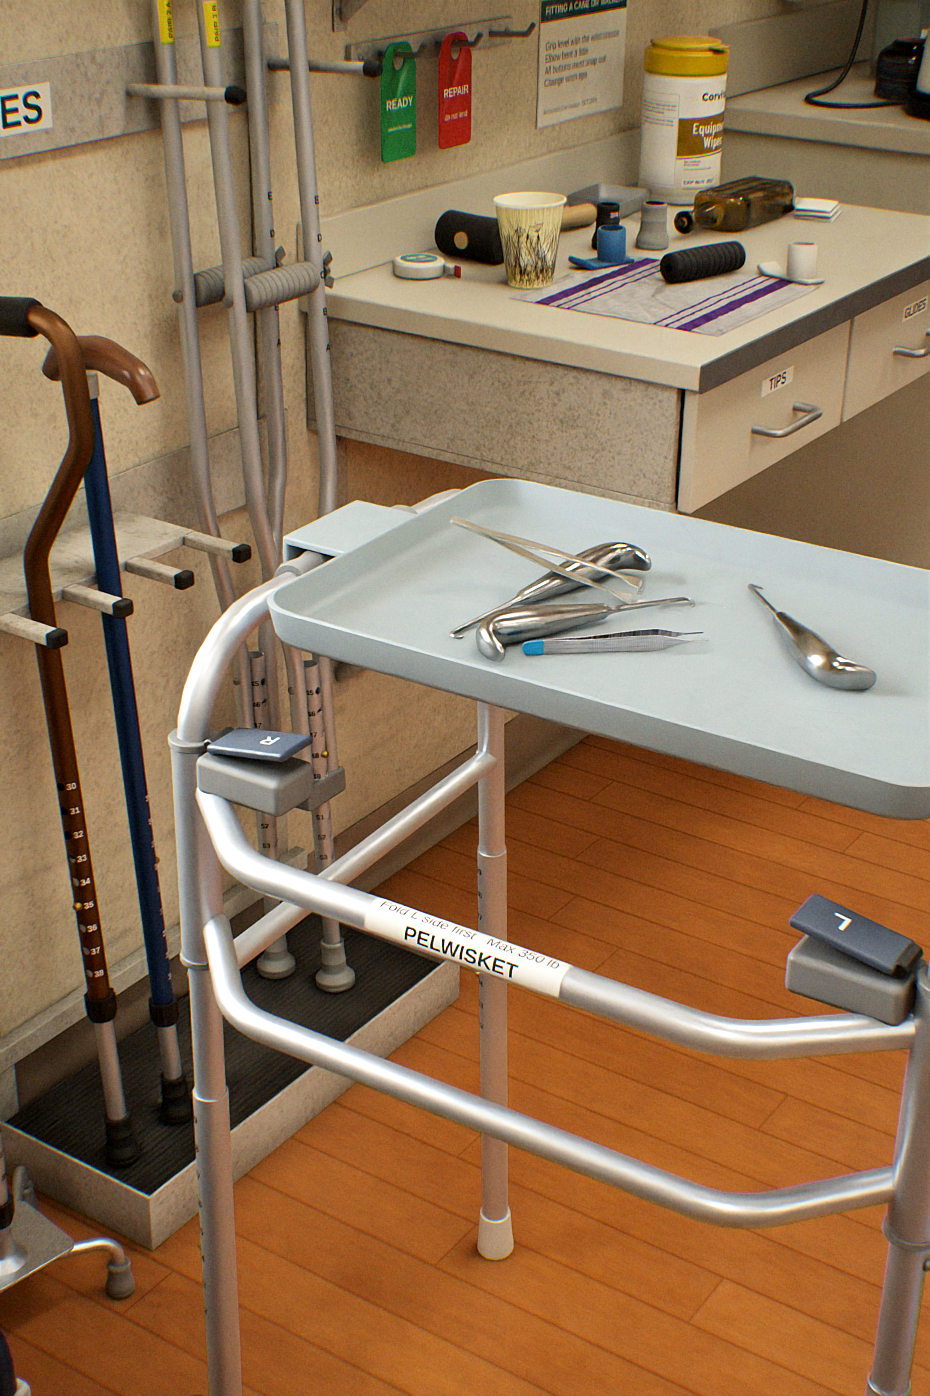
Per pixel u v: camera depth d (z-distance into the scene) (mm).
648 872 2669
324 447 2129
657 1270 1977
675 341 2012
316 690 2203
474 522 1467
